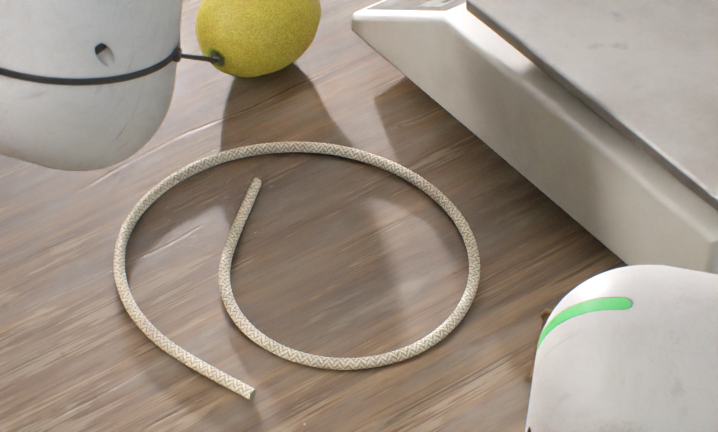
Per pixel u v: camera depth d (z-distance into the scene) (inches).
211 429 43.20
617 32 47.60
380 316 45.95
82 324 45.39
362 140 50.53
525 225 48.41
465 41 48.57
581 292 33.27
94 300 45.97
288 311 45.95
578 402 32.16
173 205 48.47
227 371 44.49
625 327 32.22
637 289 32.84
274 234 47.85
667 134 44.85
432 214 48.58
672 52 47.11
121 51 38.94
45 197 48.52
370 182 49.36
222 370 44.51
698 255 44.13
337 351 45.08
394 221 48.34
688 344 32.00
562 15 48.01
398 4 52.00
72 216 48.05
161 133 50.45
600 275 33.70
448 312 46.12
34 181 48.94
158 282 46.49
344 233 47.96
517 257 47.57
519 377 44.68
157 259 47.06
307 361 44.52
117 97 39.43
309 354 44.61
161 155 49.82
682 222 44.13
